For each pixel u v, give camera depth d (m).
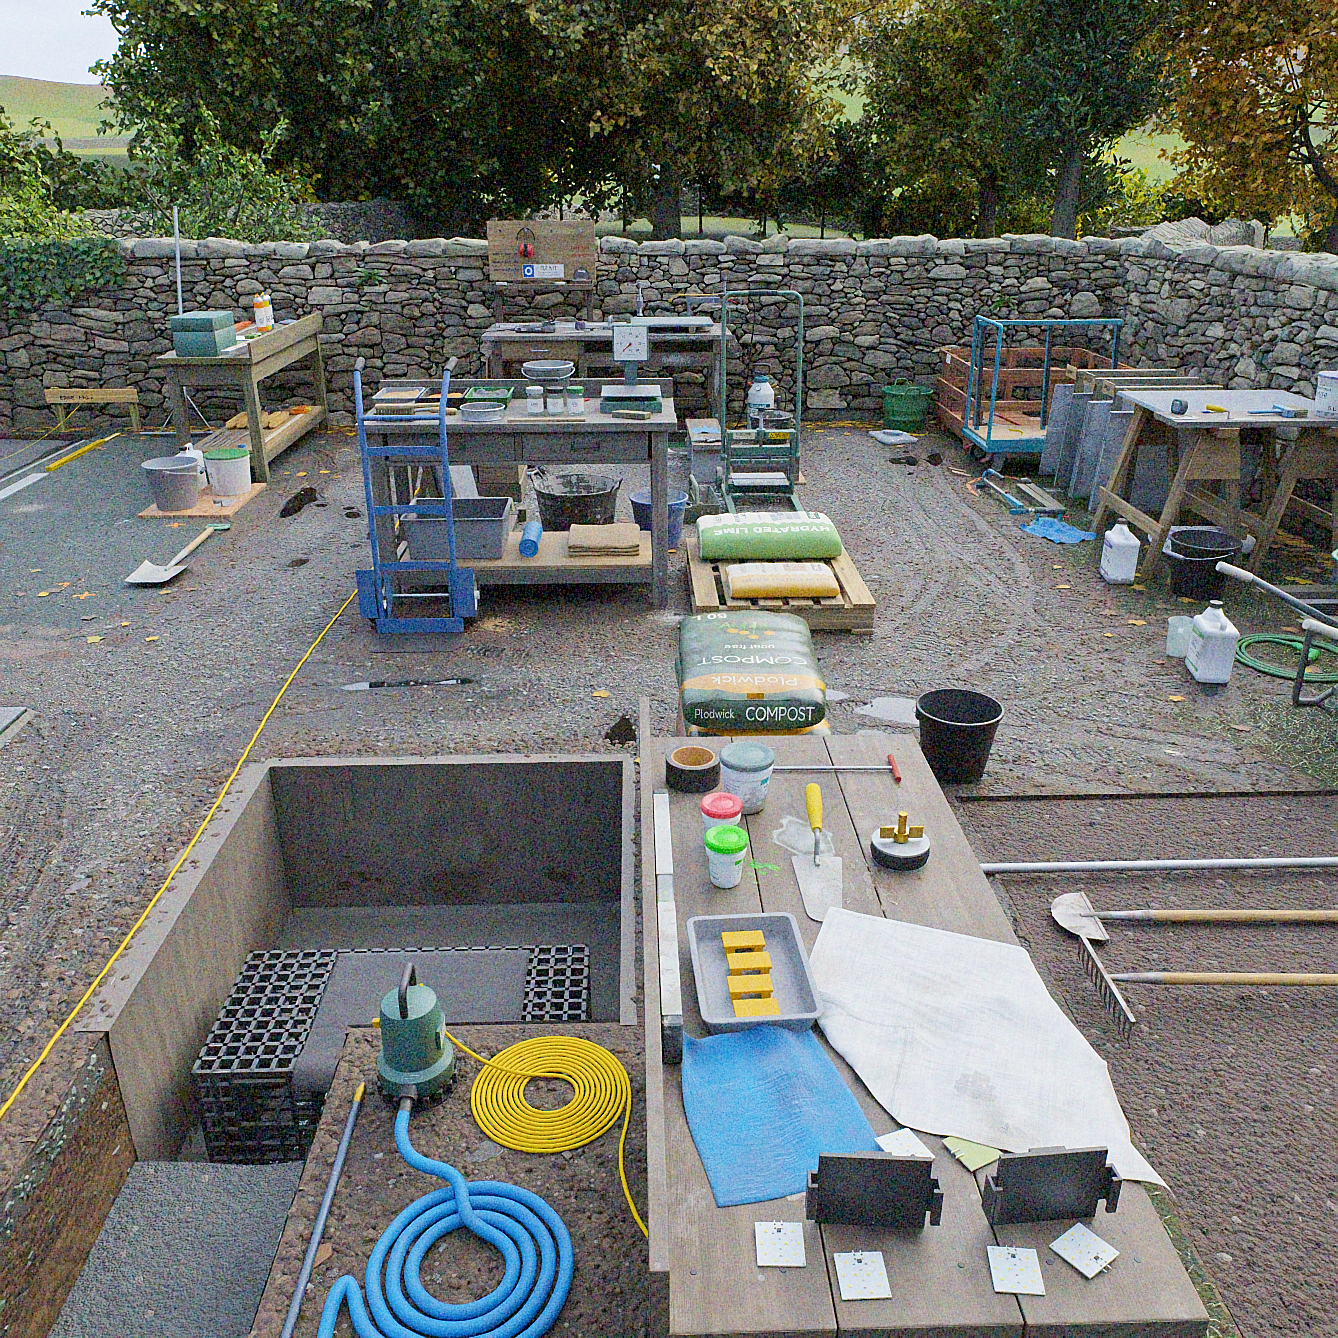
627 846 3.403
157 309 8.875
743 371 9.157
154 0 25.330
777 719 3.140
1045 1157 1.197
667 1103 1.395
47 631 5.031
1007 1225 1.232
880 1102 1.389
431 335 9.050
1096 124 25.043
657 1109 1.266
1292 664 4.663
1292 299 6.501
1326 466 5.460
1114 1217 1.241
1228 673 4.464
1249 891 3.214
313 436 8.799
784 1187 1.277
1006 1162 1.195
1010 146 25.855
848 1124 1.362
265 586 5.578
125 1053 2.770
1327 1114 2.453
